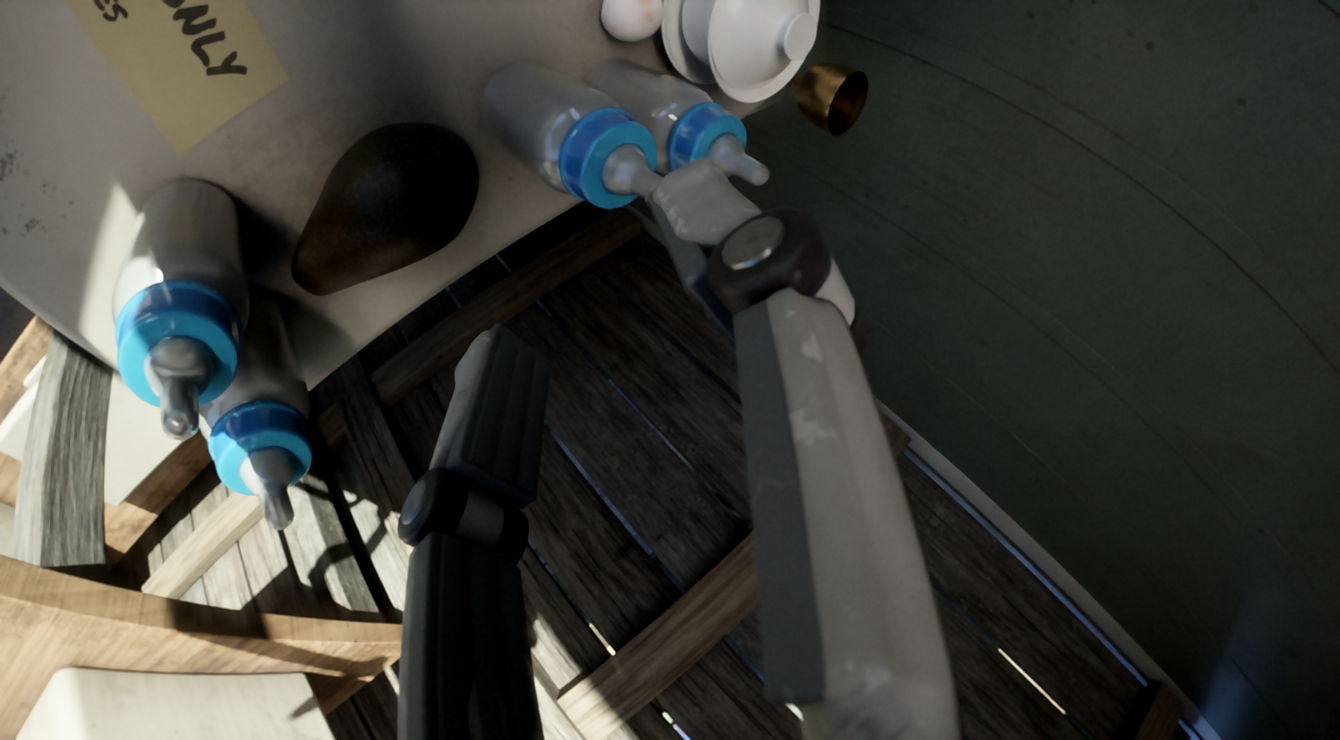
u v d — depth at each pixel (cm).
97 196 9.1
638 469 75.6
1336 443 17.3
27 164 5.8
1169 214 24.0
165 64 8.7
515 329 91.2
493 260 101.8
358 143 15.4
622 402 81.9
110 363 12.8
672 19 22.7
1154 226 25.6
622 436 78.6
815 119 28.6
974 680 55.8
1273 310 19.6
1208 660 37.5
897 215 47.3
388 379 82.1
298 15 11.6
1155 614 44.2
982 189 37.1
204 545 64.7
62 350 22.9
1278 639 26.3
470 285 98.3
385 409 79.8
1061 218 32.3
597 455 77.1
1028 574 62.8
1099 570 50.8
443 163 16.2
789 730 55.1
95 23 5.5
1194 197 21.5
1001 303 43.4
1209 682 38.2
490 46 18.6
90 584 15.7
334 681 44.7
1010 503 60.6
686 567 67.5
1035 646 57.0
